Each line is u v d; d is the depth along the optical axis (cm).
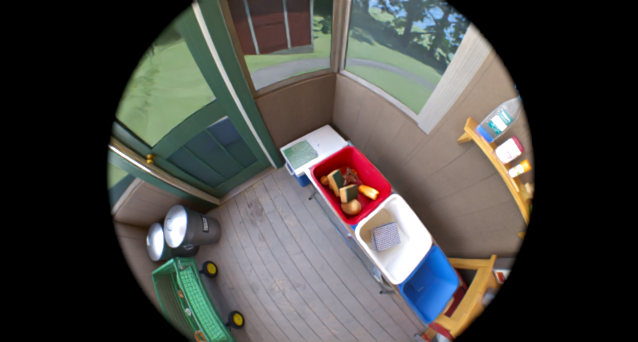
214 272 87.8
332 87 102.8
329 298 89.5
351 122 116.2
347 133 132.2
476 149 36.8
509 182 19.0
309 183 142.1
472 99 29.1
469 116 33.9
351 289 93.3
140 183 44.4
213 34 28.5
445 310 41.1
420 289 51.2
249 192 137.5
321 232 119.8
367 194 75.2
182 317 40.2
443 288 42.7
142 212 53.3
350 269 102.8
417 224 58.1
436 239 84.5
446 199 64.5
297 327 73.5
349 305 85.4
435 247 50.0
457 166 50.1
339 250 111.6
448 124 45.4
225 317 69.2
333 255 109.5
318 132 129.8
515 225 21.4
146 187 49.3
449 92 37.5
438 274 51.5
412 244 62.8
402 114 67.9
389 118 77.9
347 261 106.5
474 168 40.9
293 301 87.4
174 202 78.7
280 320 76.3
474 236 48.3
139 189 44.6
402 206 63.8
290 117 105.0
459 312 26.0
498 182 29.8
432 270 55.8
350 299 88.4
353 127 118.0
